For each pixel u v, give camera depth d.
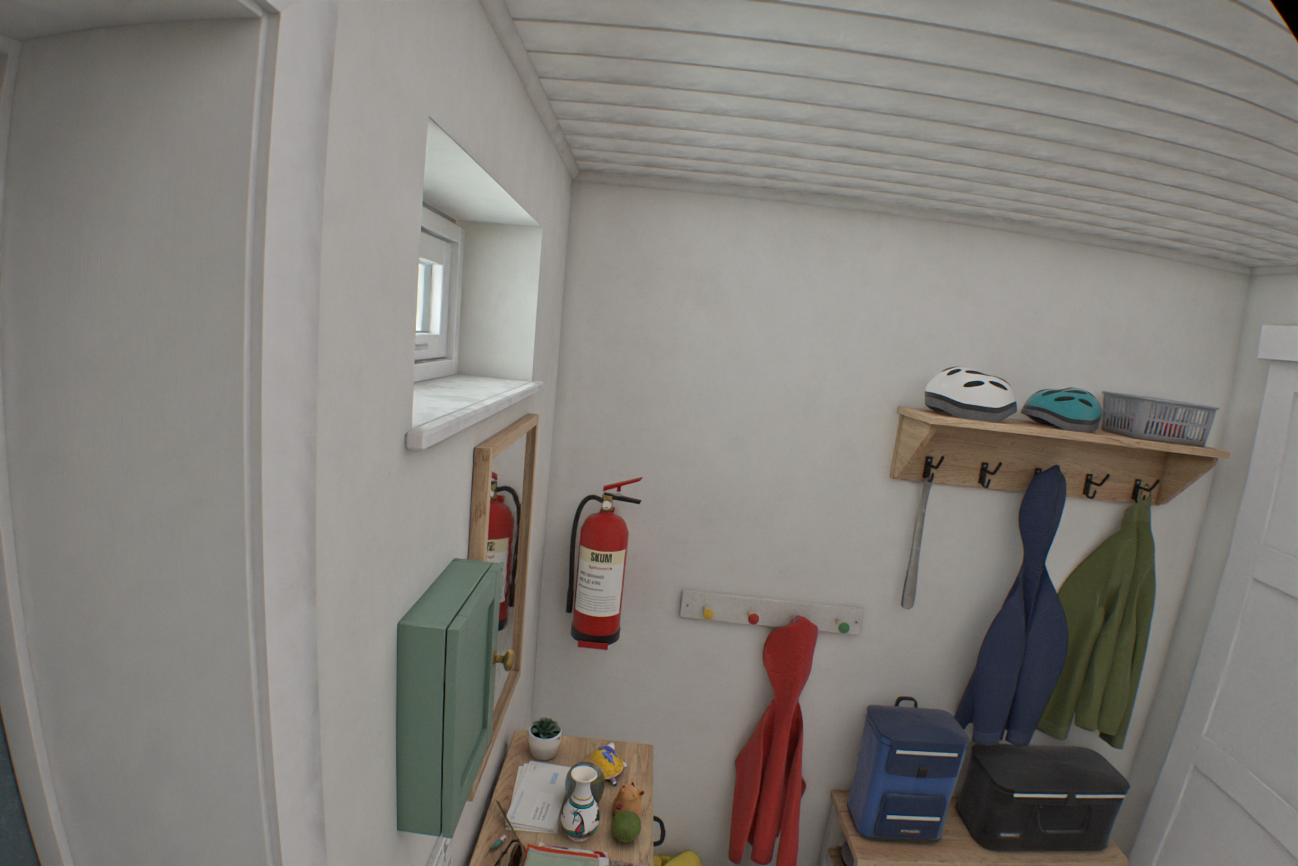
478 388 1.283
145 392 0.438
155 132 0.406
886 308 1.945
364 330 0.619
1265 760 1.582
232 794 0.494
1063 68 0.856
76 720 0.489
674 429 2.028
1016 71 0.895
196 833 0.504
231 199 0.413
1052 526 1.965
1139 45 0.740
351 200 0.559
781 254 1.927
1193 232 1.596
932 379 1.851
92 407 0.441
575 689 2.195
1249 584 1.748
